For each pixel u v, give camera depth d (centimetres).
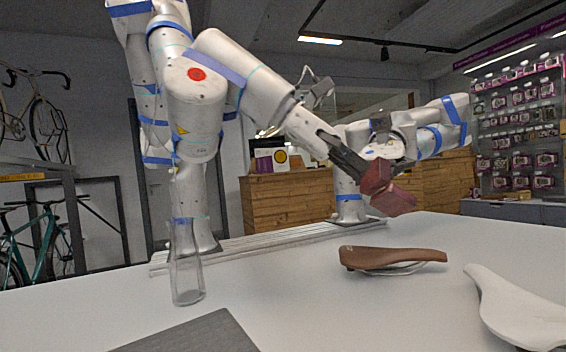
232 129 346.2
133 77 68.0
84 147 287.3
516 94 342.3
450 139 81.2
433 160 374.9
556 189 327.8
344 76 408.7
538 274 56.1
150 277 77.5
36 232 267.9
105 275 83.4
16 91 265.5
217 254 84.7
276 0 255.6
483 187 409.2
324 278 64.8
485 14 278.2
